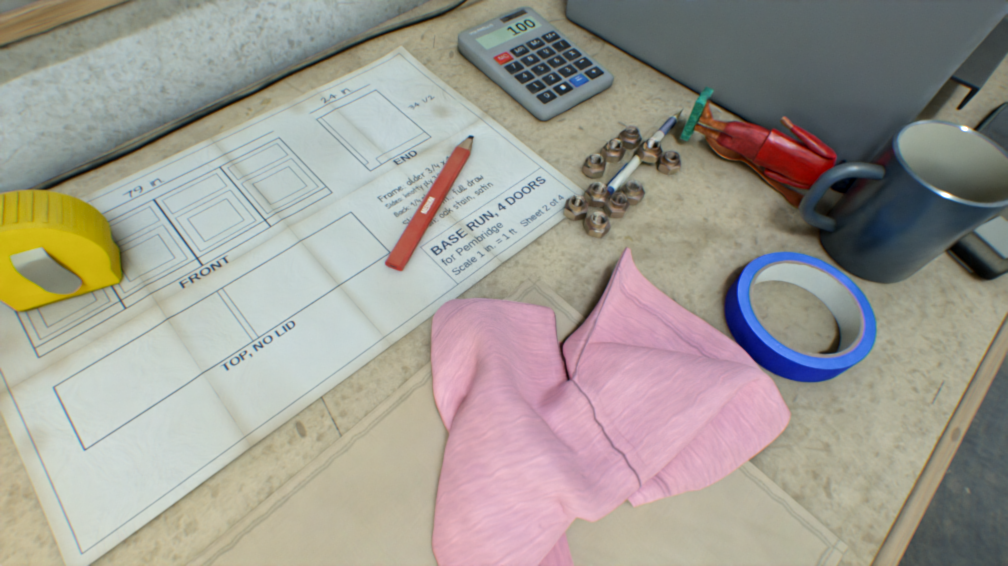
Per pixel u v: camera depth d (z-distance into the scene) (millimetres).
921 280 414
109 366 347
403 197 437
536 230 423
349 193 435
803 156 427
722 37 472
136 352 353
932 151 387
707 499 318
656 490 306
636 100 519
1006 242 410
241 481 313
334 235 413
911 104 399
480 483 279
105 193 426
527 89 499
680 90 530
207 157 452
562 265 407
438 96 508
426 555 295
